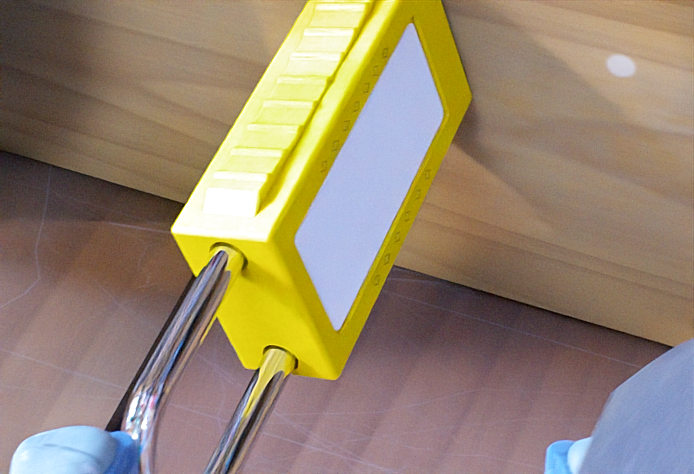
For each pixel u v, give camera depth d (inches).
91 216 15.55
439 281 14.97
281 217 10.19
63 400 14.19
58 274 15.10
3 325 14.73
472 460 13.72
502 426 13.94
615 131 12.45
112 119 14.86
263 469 13.71
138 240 15.34
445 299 14.83
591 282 14.00
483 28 12.15
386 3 11.45
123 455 6.79
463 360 14.39
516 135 12.93
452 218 14.06
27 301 14.90
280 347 11.01
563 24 11.81
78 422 14.04
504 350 14.45
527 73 12.34
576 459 6.74
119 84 14.41
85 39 14.10
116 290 14.96
